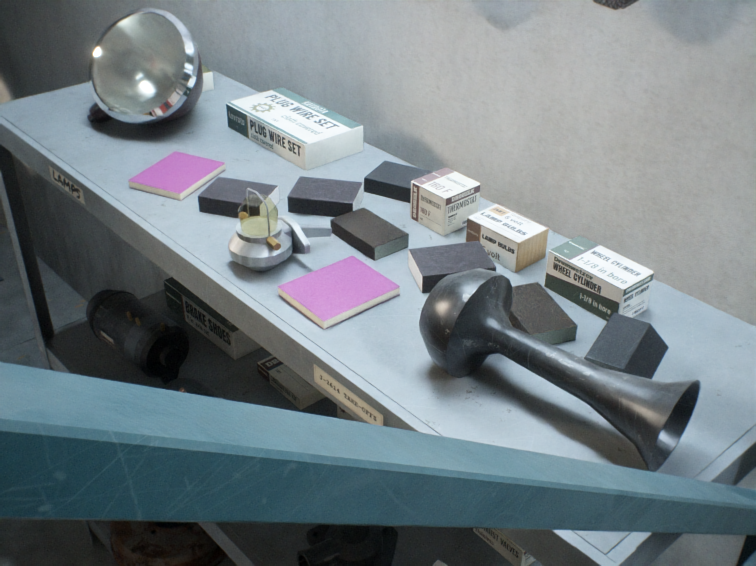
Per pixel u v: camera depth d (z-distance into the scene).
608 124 1.201
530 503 0.409
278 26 1.689
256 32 1.752
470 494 0.366
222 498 0.262
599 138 1.220
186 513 0.254
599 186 1.250
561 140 1.271
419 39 1.415
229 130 1.565
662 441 0.890
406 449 0.347
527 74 1.275
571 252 1.114
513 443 0.905
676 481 0.615
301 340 1.050
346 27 1.540
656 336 1.035
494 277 0.948
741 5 1.007
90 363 1.859
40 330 1.880
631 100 1.160
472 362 0.972
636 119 1.165
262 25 1.728
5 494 0.209
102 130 1.560
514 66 1.288
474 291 0.926
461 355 0.948
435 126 1.460
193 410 0.270
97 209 1.383
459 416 0.938
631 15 1.116
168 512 0.249
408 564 1.429
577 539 0.802
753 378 0.996
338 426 0.331
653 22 1.096
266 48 1.746
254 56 1.788
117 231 1.354
